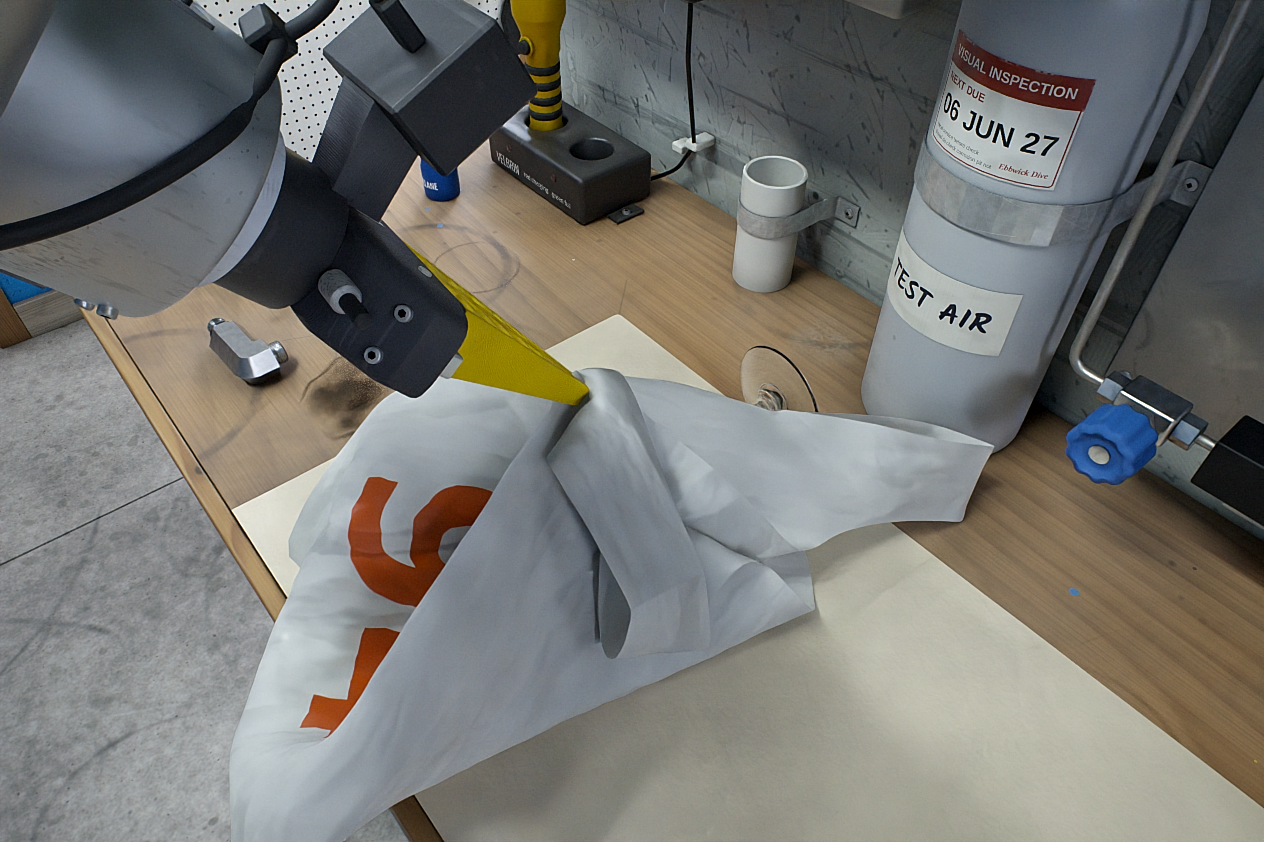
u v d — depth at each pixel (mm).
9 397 1924
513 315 698
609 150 806
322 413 621
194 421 615
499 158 846
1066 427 614
